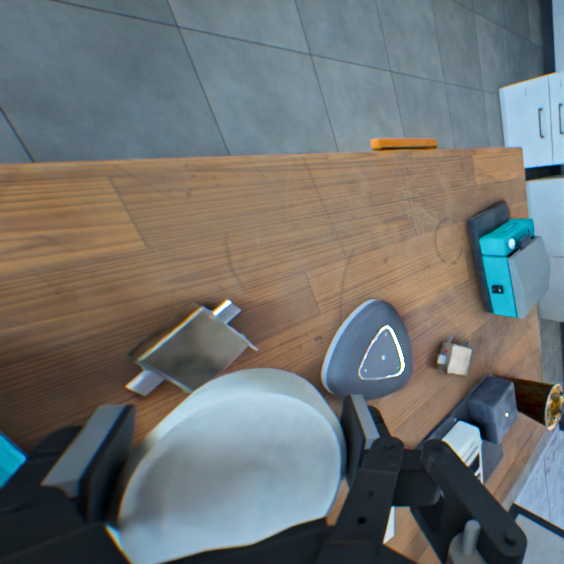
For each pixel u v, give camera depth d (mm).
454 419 565
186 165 253
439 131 1568
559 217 2268
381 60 1266
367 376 380
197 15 817
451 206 519
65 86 663
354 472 119
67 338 213
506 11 1938
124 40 722
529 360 826
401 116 1372
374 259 407
